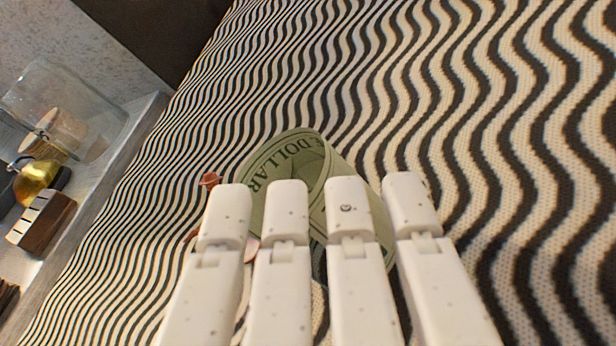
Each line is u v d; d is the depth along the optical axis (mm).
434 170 220
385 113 271
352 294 101
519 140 199
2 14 596
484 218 187
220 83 484
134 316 314
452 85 248
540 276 159
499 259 172
